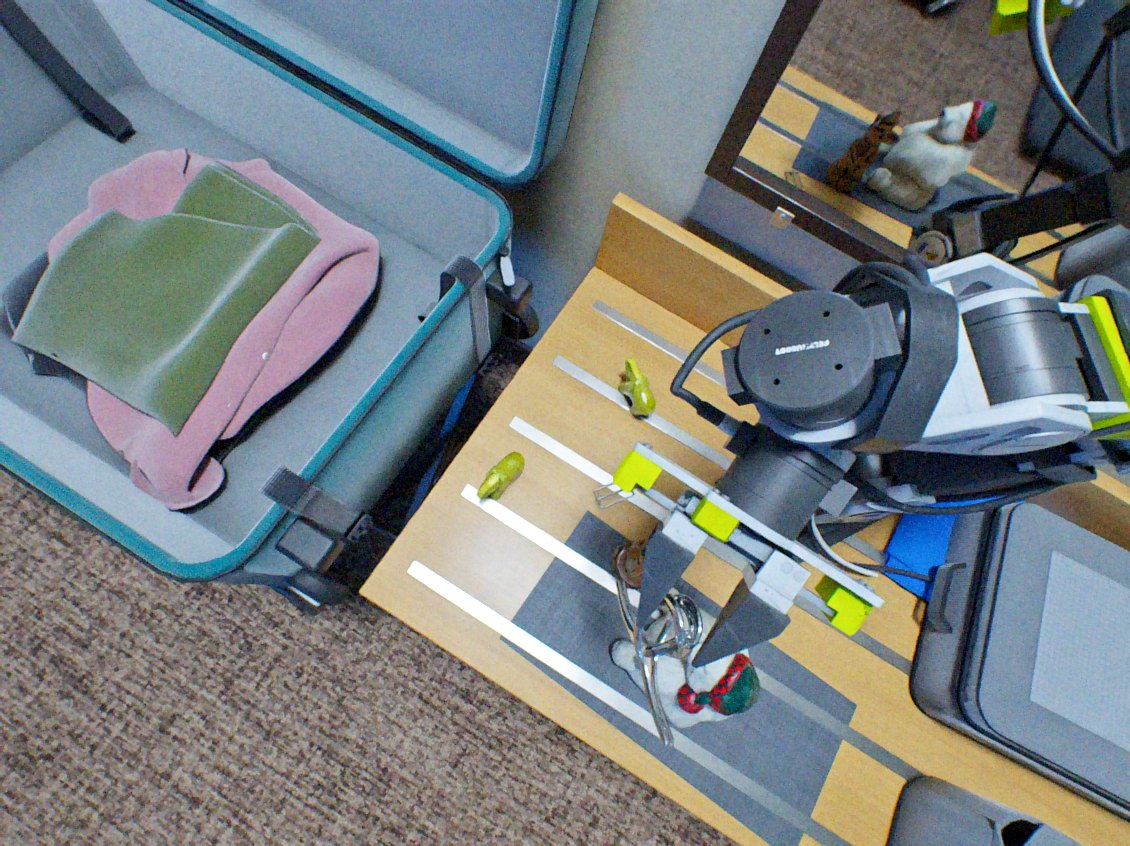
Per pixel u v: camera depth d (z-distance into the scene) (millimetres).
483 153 511
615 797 967
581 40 410
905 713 576
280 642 978
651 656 312
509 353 1179
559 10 372
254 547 387
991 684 504
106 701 916
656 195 605
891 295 255
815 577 612
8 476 1009
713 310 654
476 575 566
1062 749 494
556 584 572
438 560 566
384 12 482
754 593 293
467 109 514
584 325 680
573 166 636
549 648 550
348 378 605
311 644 983
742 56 437
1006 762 573
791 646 584
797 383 228
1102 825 565
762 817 526
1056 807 565
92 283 555
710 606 585
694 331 698
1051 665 517
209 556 438
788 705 562
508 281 490
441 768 947
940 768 563
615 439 635
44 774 874
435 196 554
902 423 228
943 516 639
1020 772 572
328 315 568
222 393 529
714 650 303
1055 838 446
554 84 414
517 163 512
